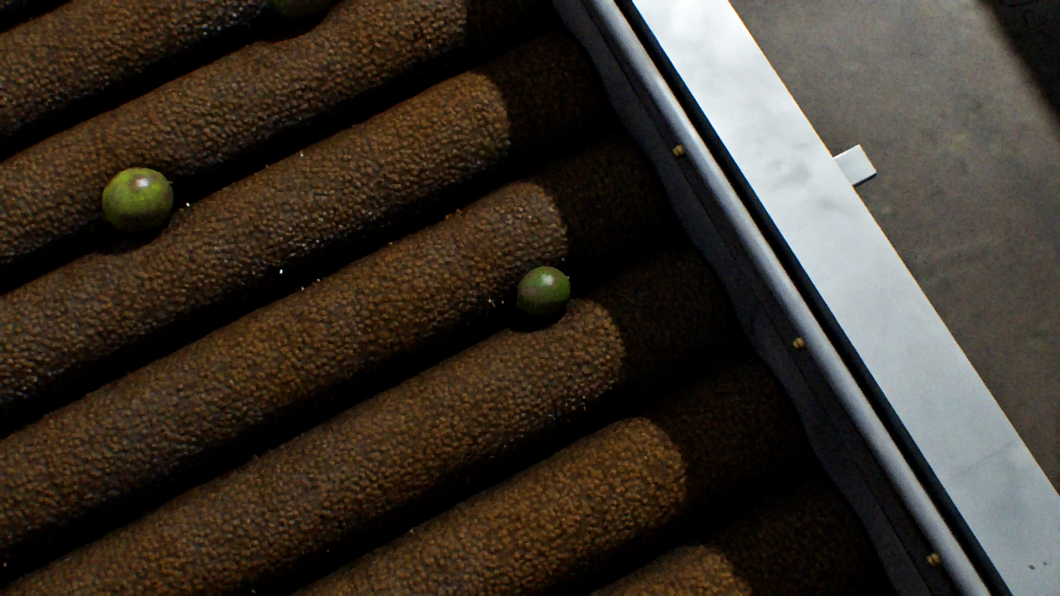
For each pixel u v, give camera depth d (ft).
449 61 4.274
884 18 6.256
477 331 4.074
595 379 3.893
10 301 3.945
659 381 3.997
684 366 3.996
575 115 4.157
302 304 3.943
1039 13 6.263
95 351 3.938
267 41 4.210
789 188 3.422
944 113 6.114
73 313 3.908
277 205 4.002
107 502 3.832
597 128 4.236
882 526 3.666
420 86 4.301
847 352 3.335
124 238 4.040
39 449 3.801
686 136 3.534
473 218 4.025
